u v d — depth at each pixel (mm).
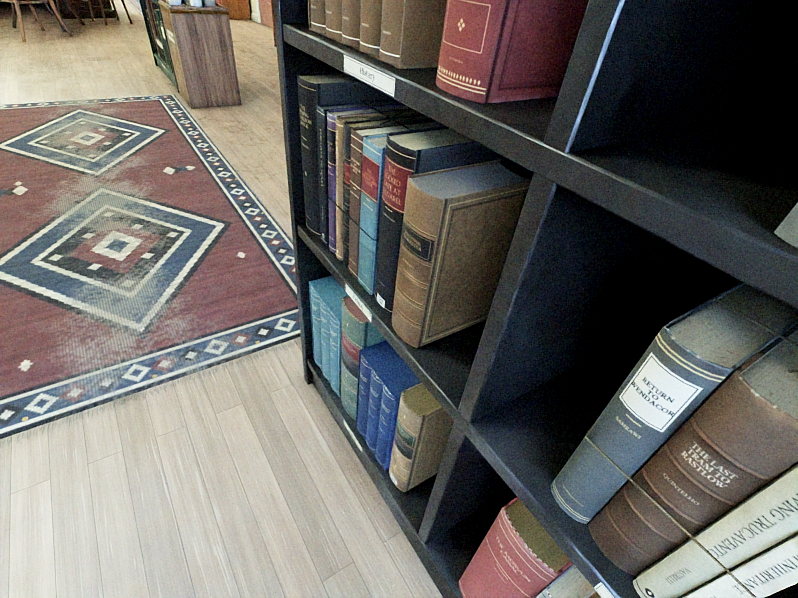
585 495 377
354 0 442
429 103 366
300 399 1042
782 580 255
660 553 336
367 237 581
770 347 270
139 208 1650
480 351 415
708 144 312
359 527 826
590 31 236
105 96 2640
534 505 415
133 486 847
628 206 247
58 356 1071
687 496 293
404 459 717
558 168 278
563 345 485
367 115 580
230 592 726
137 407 985
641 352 584
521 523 487
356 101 621
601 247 382
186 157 2046
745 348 271
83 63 3168
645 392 295
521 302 363
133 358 1087
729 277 467
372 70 422
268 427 975
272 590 734
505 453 450
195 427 959
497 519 513
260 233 1589
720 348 269
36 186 1709
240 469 893
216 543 782
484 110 328
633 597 357
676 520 308
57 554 747
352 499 866
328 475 900
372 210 546
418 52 414
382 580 760
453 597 675
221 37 2474
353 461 930
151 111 2492
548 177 287
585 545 385
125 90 2765
